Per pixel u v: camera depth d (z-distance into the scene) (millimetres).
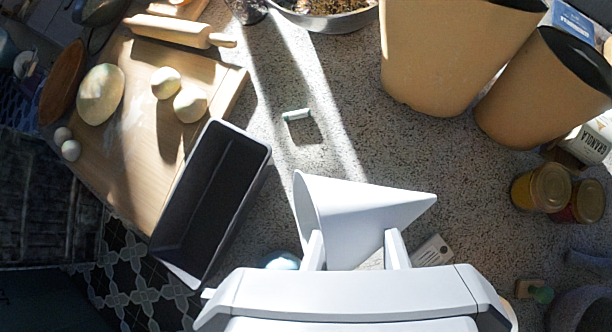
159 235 465
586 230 333
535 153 388
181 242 519
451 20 232
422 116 452
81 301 1493
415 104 424
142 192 540
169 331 1438
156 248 467
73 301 1438
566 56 218
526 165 390
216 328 91
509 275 366
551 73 215
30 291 1219
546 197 296
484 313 69
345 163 471
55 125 710
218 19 600
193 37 545
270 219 485
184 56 577
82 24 651
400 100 442
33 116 2252
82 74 670
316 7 434
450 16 226
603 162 339
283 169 496
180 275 436
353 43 507
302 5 439
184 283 423
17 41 1444
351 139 476
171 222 479
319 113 498
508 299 358
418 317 74
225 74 539
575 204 281
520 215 379
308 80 515
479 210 401
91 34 745
